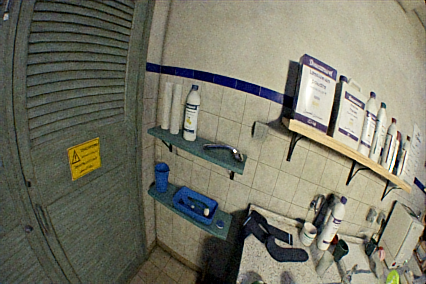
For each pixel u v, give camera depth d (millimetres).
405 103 286
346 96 449
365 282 299
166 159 1106
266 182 846
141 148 948
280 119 750
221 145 763
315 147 693
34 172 250
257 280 474
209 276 1218
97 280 623
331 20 505
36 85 227
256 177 864
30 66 176
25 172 201
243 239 666
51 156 341
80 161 507
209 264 1177
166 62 948
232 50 775
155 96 999
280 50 676
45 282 208
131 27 634
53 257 300
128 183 893
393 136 324
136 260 1080
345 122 471
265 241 636
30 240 181
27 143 210
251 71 761
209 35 804
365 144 444
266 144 806
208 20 785
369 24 364
